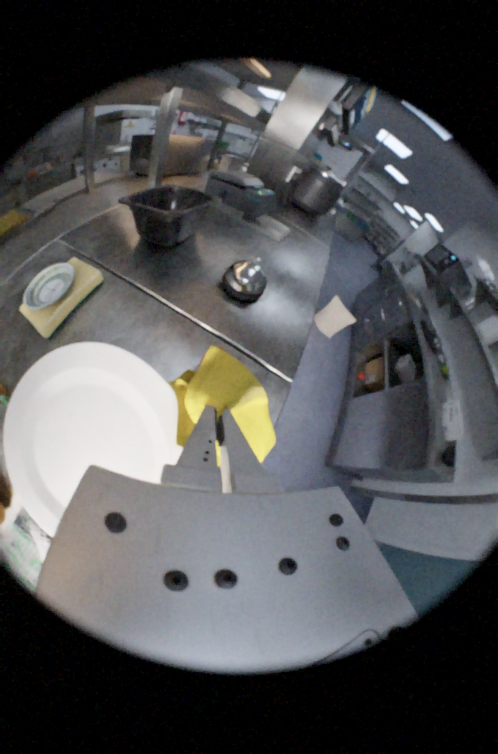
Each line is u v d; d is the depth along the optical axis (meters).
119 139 0.661
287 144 0.298
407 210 3.162
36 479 0.089
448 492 0.436
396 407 0.868
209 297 0.290
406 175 1.148
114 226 0.278
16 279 0.150
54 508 0.086
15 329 0.140
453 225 1.120
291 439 1.216
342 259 2.994
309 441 1.260
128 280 0.250
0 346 0.119
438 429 0.545
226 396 0.131
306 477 1.144
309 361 1.534
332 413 1.432
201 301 0.282
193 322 0.273
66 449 0.126
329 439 1.330
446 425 0.562
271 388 0.270
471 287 0.677
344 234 3.982
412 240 3.004
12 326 0.137
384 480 0.981
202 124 1.192
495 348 0.435
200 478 0.061
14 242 0.149
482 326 0.495
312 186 0.601
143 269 0.265
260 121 0.227
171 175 0.493
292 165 0.393
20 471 0.077
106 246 0.254
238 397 0.145
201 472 0.064
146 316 0.239
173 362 0.232
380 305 1.524
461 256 0.798
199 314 0.272
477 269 0.592
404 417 0.772
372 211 3.108
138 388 0.176
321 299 1.985
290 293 0.371
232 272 0.277
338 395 1.530
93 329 0.203
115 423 0.161
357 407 1.214
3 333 0.125
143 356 0.220
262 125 0.278
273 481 0.071
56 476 0.107
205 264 0.317
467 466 0.406
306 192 0.647
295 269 0.422
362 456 0.905
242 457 0.084
